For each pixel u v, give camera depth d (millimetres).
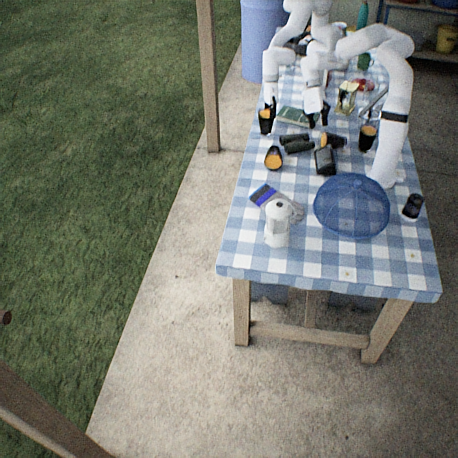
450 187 2736
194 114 3480
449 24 3950
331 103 2116
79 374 1882
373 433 1646
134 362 1925
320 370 1867
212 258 2363
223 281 2247
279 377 1852
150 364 1916
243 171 1730
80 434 1229
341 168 1727
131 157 3125
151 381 1856
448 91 3740
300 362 1900
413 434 1627
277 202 1326
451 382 1777
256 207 1574
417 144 3102
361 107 2085
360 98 2153
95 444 1352
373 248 1412
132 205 2743
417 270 1337
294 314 2086
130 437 1674
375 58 2535
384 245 1419
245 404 1769
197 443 1654
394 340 1953
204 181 2845
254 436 1668
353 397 1766
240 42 4613
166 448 1641
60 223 2647
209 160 3011
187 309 2128
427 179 2801
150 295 2196
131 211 2702
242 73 3959
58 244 2516
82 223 2639
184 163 2997
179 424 1713
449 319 2015
